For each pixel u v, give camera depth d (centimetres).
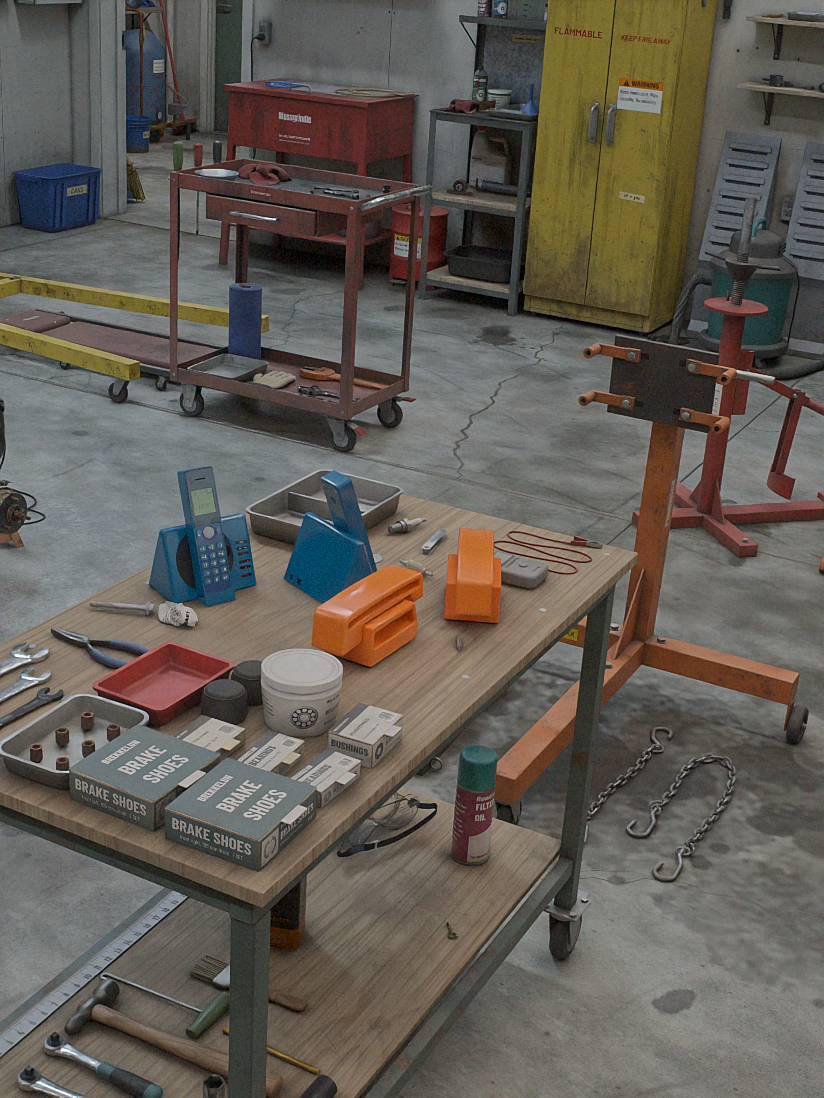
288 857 163.5
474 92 723.1
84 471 492.9
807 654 400.7
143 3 1124.6
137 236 828.1
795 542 473.3
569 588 233.1
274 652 207.5
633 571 361.3
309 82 770.8
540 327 698.5
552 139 680.0
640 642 364.5
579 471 521.4
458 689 200.9
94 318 666.8
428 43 741.6
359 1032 220.5
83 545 437.9
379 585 207.7
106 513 461.1
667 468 350.8
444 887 254.5
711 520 475.2
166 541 218.6
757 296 640.4
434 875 257.5
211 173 527.4
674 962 278.7
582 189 680.8
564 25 661.0
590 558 243.9
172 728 187.1
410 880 255.7
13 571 418.6
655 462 351.8
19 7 800.1
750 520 484.7
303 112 728.6
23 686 193.3
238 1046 170.1
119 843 165.2
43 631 209.1
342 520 221.7
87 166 848.3
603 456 537.4
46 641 206.4
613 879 301.8
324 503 250.7
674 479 354.6
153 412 552.3
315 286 745.7
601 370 638.7
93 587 412.2
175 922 241.4
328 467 510.0
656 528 355.8
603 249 685.1
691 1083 249.7
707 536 473.4
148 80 1114.2
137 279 737.5
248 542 226.3
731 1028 262.8
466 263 724.9
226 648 207.8
